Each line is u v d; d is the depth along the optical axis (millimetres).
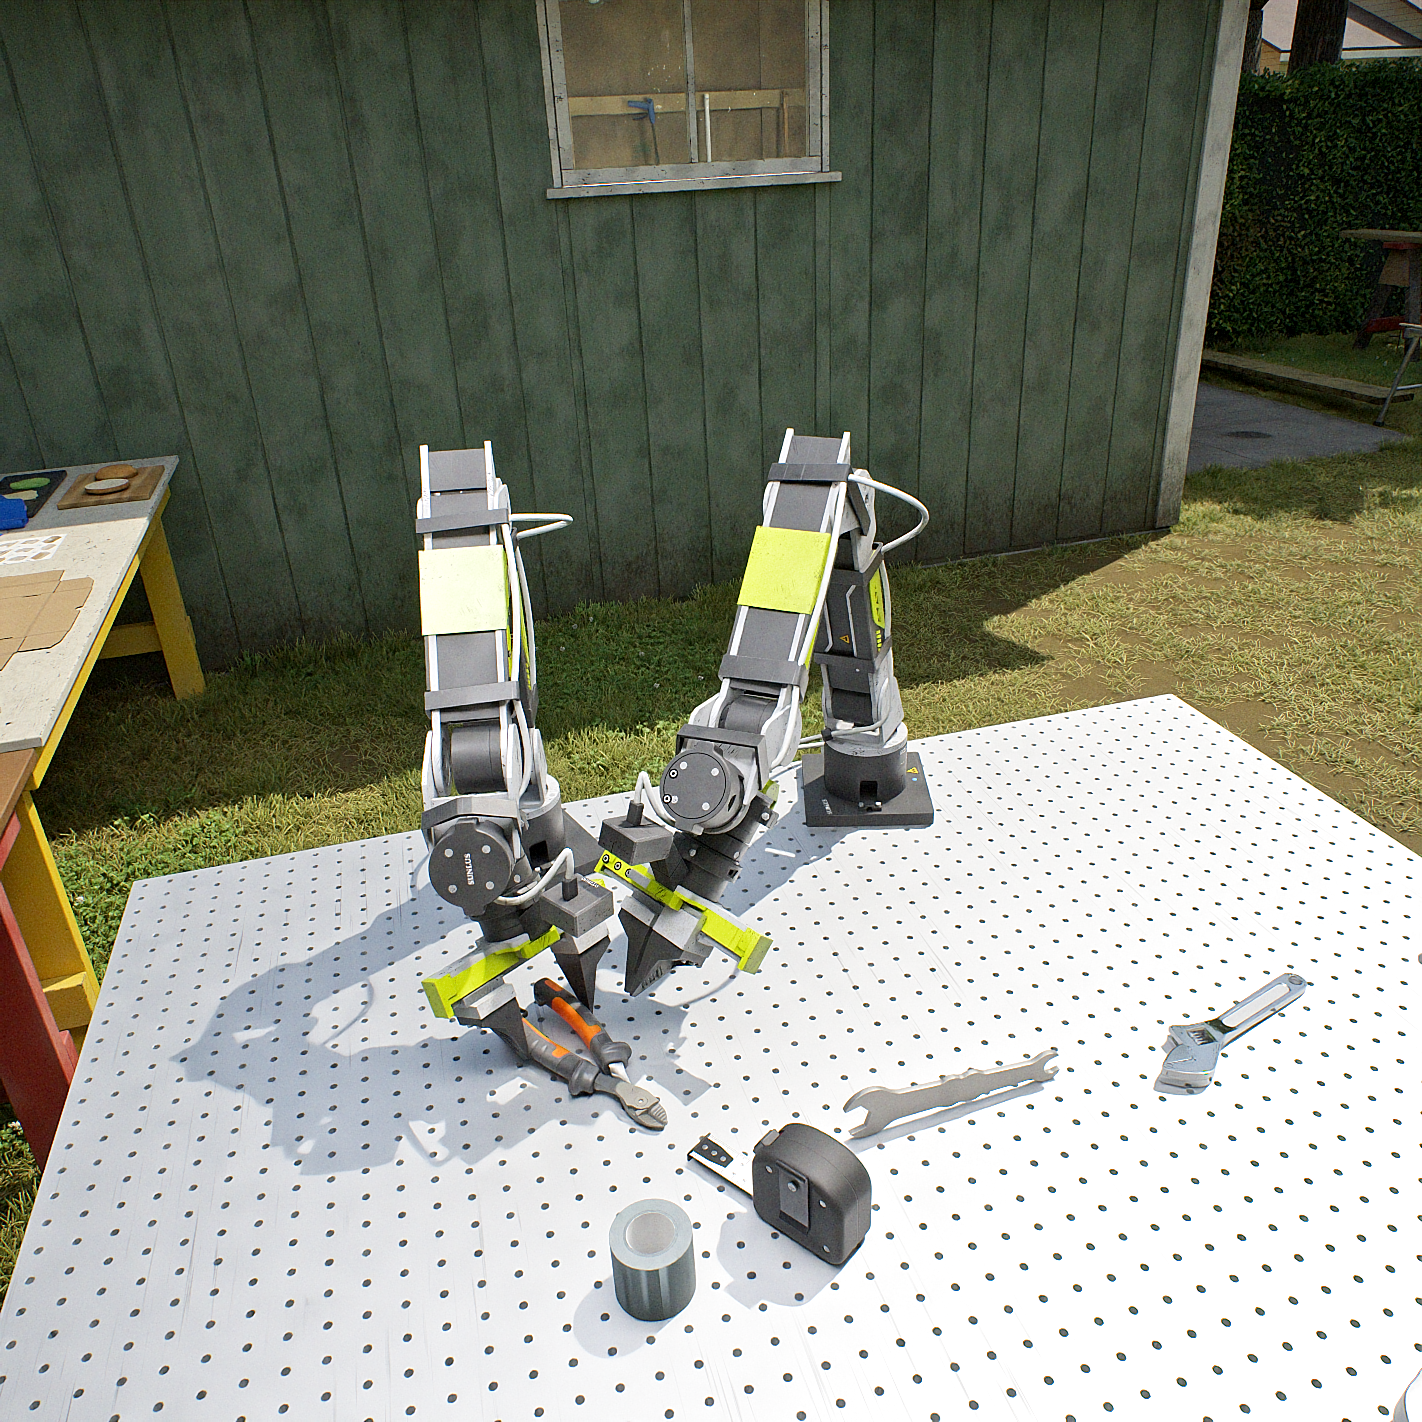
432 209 3399
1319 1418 675
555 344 3662
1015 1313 744
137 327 3296
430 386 3601
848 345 3953
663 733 3190
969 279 3986
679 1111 912
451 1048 988
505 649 950
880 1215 816
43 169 3079
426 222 3407
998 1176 841
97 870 2707
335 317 3440
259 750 3249
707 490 4025
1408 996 992
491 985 933
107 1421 707
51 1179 879
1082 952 1064
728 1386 709
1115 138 3933
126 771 3180
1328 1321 729
